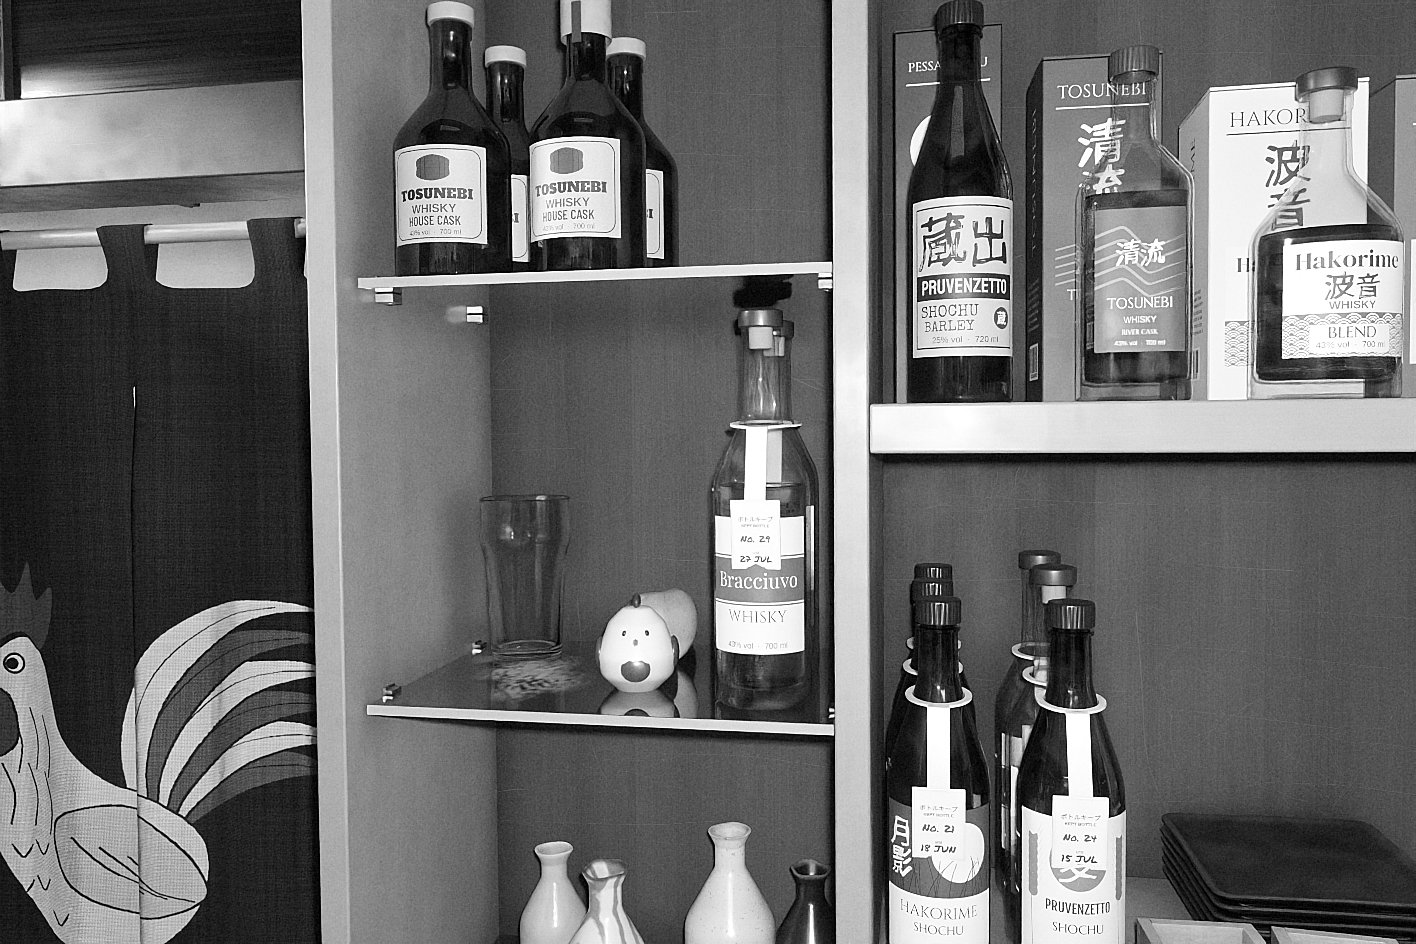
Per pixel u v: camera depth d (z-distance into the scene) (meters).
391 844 0.935
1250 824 1.007
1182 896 0.957
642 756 1.136
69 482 1.294
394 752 0.940
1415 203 0.815
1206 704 1.032
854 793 0.787
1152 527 1.035
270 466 1.257
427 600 1.004
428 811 1.005
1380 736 1.005
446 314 1.045
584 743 1.147
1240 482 1.019
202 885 1.304
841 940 0.793
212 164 1.209
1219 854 0.957
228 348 1.280
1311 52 0.995
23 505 1.324
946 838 0.804
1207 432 0.734
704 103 1.099
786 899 1.114
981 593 1.067
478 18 1.122
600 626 1.139
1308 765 1.018
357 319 0.879
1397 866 0.917
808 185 1.083
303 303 1.244
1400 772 1.003
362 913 0.886
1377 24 0.984
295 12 1.351
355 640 0.875
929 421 0.768
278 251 1.240
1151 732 1.042
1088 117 0.866
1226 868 0.927
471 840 1.101
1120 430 0.744
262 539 1.261
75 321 1.286
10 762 1.342
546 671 0.998
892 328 1.073
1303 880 0.902
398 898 0.947
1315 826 1.000
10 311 1.316
